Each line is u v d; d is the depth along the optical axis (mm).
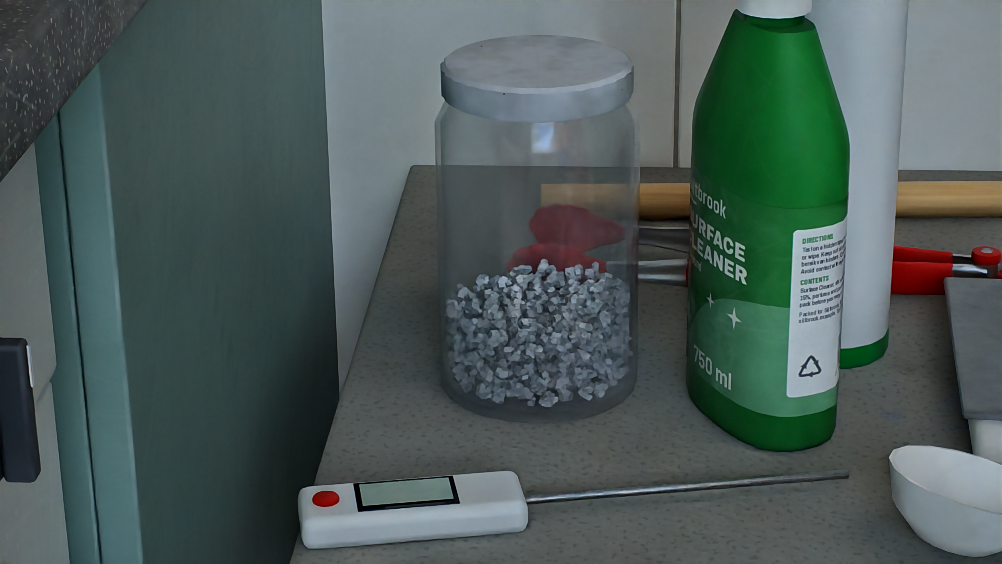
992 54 1352
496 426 1046
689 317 1054
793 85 956
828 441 1027
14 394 687
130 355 861
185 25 956
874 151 1059
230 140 1065
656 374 1099
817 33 967
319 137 1360
